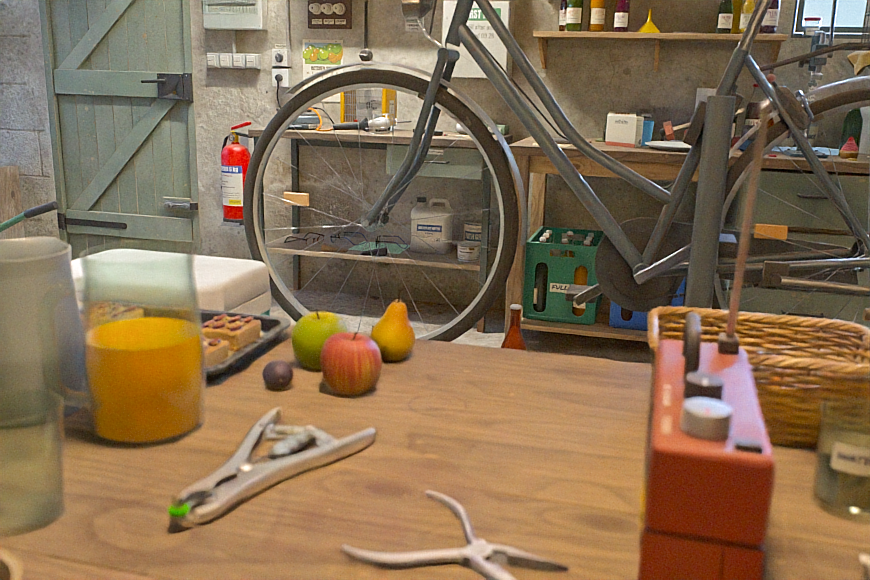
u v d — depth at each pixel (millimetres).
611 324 3419
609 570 601
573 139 1800
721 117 1449
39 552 603
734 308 667
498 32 1789
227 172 4157
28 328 787
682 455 504
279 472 709
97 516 653
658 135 3738
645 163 3194
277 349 1059
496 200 4005
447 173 3572
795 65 3525
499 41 3690
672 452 506
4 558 492
